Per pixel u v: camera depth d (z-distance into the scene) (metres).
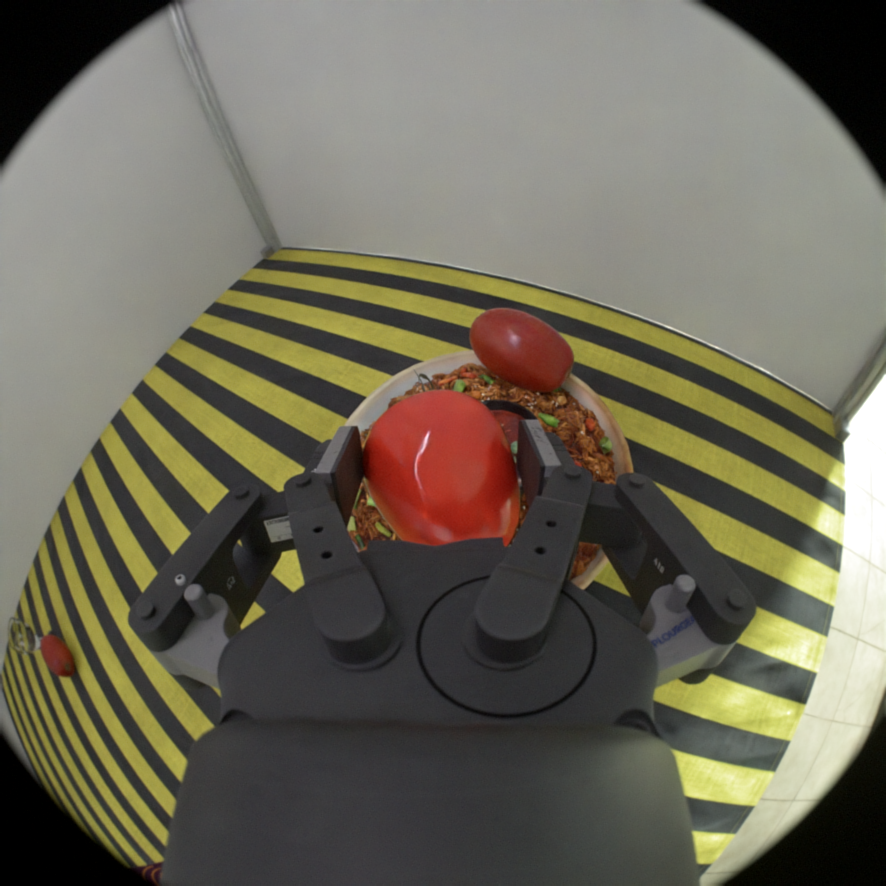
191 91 0.303
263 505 0.106
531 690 0.052
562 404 0.268
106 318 0.405
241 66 0.274
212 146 0.406
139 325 0.464
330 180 0.435
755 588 0.215
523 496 0.229
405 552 0.084
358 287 0.486
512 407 0.248
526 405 0.267
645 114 0.190
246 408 0.406
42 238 0.242
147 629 0.058
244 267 0.593
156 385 0.483
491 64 0.213
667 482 0.278
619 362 0.348
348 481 0.131
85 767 0.181
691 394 0.314
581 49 0.163
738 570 0.227
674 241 0.278
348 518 0.129
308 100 0.318
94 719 0.224
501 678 0.055
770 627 0.194
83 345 0.384
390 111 0.304
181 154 0.370
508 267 0.428
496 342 0.252
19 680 0.241
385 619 0.059
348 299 0.475
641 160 0.231
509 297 0.422
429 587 0.074
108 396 0.456
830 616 0.174
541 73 0.203
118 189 0.315
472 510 0.130
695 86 0.137
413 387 0.301
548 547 0.074
